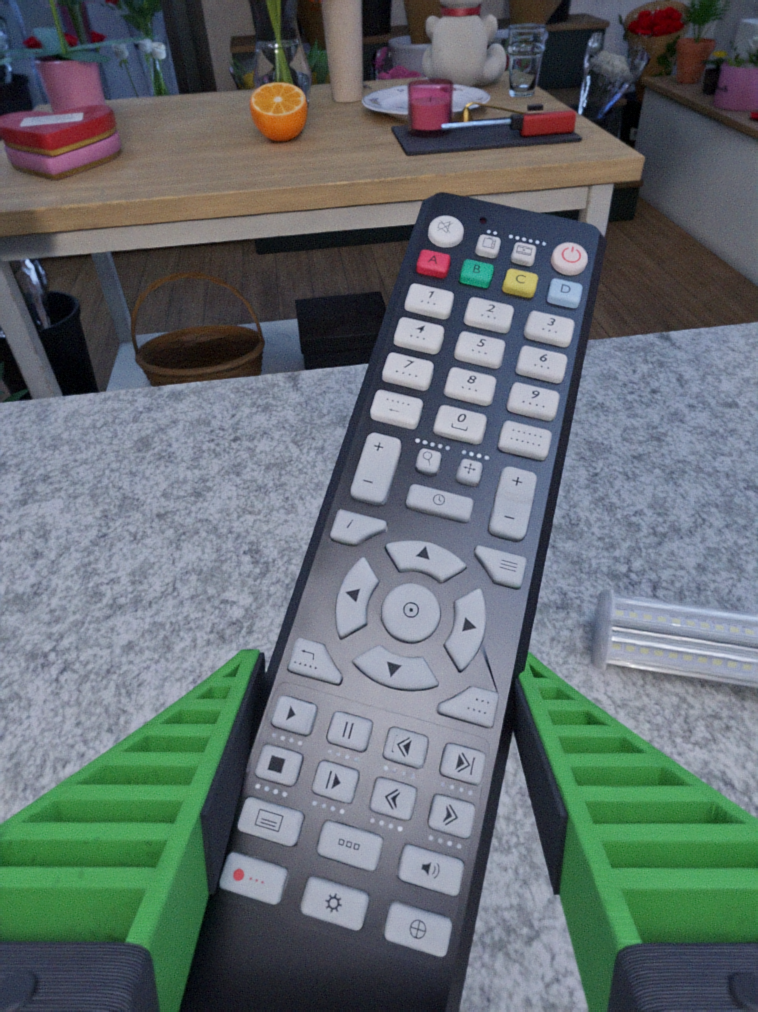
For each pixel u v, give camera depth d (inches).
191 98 60.66
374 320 61.48
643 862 3.80
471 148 45.20
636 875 3.51
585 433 21.68
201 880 4.00
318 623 5.53
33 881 3.46
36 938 3.54
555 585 17.02
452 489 5.98
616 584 16.97
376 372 6.42
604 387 23.61
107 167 45.55
